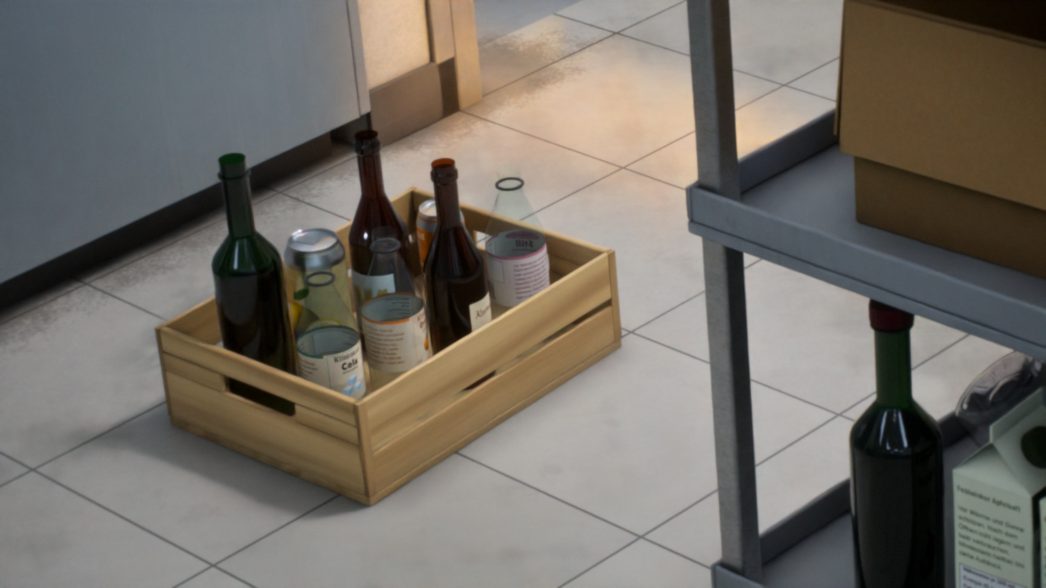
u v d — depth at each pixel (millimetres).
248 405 3202
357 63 3813
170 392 3289
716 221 2390
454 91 3962
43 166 3509
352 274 3358
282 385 3147
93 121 3542
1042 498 2339
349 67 3805
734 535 2536
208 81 3649
